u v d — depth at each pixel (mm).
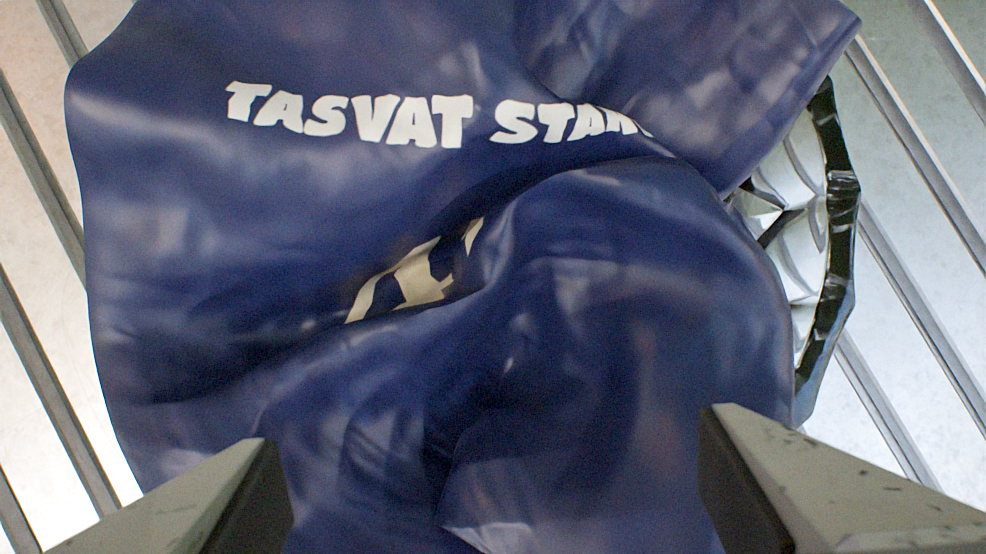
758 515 75
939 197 288
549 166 186
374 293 212
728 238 170
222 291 186
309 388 175
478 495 184
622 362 189
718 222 168
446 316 177
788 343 179
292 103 167
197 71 167
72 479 266
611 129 179
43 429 267
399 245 188
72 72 160
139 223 176
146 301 184
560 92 213
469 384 223
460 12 158
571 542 171
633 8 210
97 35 283
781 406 176
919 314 282
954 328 272
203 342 194
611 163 174
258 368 176
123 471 266
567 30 206
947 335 273
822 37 177
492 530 180
